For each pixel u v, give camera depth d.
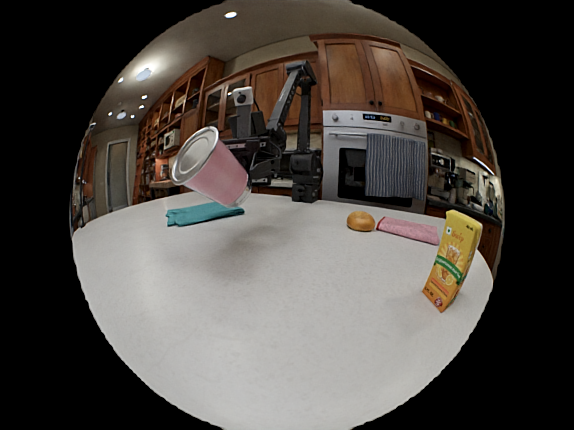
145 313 0.105
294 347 0.108
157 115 2.816
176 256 0.232
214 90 1.746
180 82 1.977
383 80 0.763
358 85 0.867
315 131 1.639
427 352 0.060
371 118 0.878
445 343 0.051
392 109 0.809
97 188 2.256
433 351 0.055
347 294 0.171
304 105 0.575
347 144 1.000
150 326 0.092
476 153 0.586
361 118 0.909
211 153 0.153
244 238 0.322
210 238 0.313
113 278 0.125
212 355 0.089
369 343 0.101
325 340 0.113
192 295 0.156
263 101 1.513
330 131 1.026
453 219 0.108
